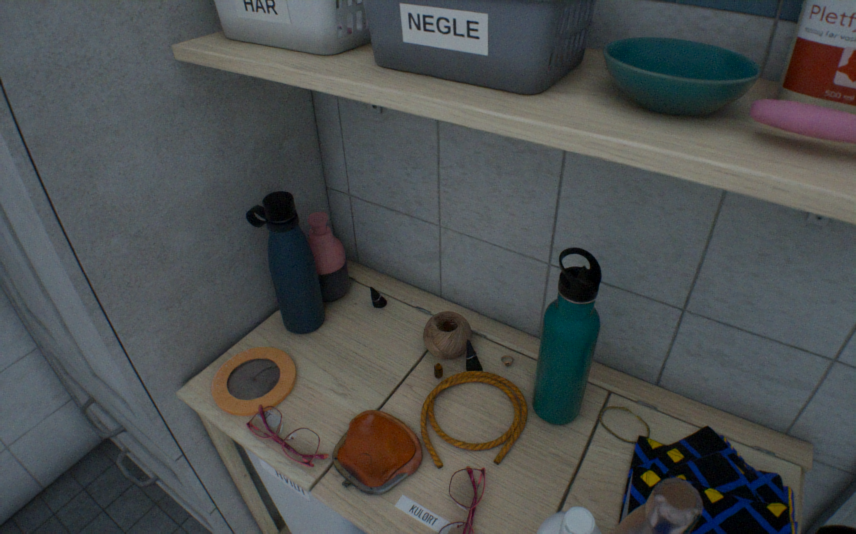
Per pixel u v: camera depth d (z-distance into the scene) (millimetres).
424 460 664
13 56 459
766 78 501
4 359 1022
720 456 652
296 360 806
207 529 1130
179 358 761
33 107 492
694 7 506
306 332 851
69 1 492
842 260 541
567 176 679
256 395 744
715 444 673
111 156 586
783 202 323
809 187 310
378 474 632
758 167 329
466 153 748
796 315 601
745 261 605
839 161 340
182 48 584
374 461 647
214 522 933
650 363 758
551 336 624
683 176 351
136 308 672
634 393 757
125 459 1269
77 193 560
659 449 669
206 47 578
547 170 690
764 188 325
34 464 1129
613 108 416
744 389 691
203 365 808
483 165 743
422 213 859
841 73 380
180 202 692
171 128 648
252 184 799
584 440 690
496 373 790
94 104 550
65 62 508
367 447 664
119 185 606
